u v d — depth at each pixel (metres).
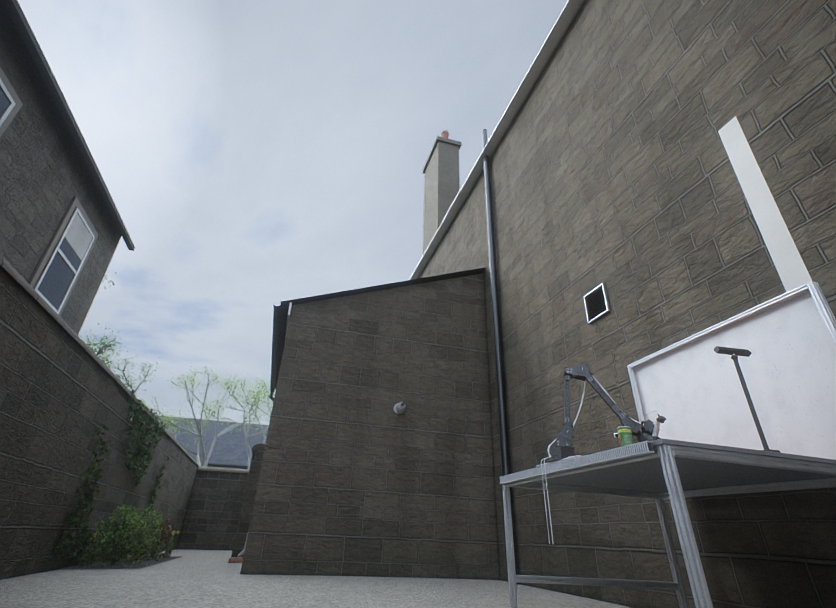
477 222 8.518
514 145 7.414
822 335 2.490
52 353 4.141
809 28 3.029
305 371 6.130
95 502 5.799
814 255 2.744
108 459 5.957
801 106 2.978
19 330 3.609
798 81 3.029
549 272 5.657
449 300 7.318
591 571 4.109
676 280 3.699
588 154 5.255
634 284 4.159
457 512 5.835
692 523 3.223
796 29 3.111
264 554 5.064
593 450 4.331
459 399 6.565
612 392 4.206
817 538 2.513
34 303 3.737
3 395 3.565
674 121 4.026
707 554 3.086
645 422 2.486
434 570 5.457
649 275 3.997
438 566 5.489
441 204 11.647
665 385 3.448
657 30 4.465
